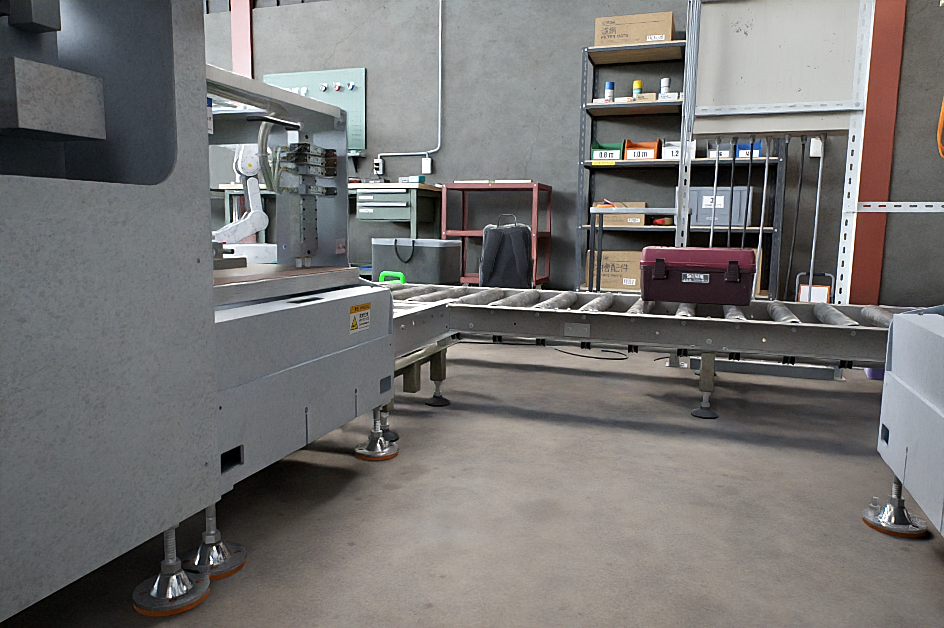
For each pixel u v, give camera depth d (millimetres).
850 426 1906
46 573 751
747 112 2489
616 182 5022
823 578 1076
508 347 3052
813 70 2436
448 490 1409
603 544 1180
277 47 5838
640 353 2953
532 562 1114
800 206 4631
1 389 690
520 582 1051
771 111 2462
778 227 4256
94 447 801
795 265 4685
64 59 1018
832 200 4562
